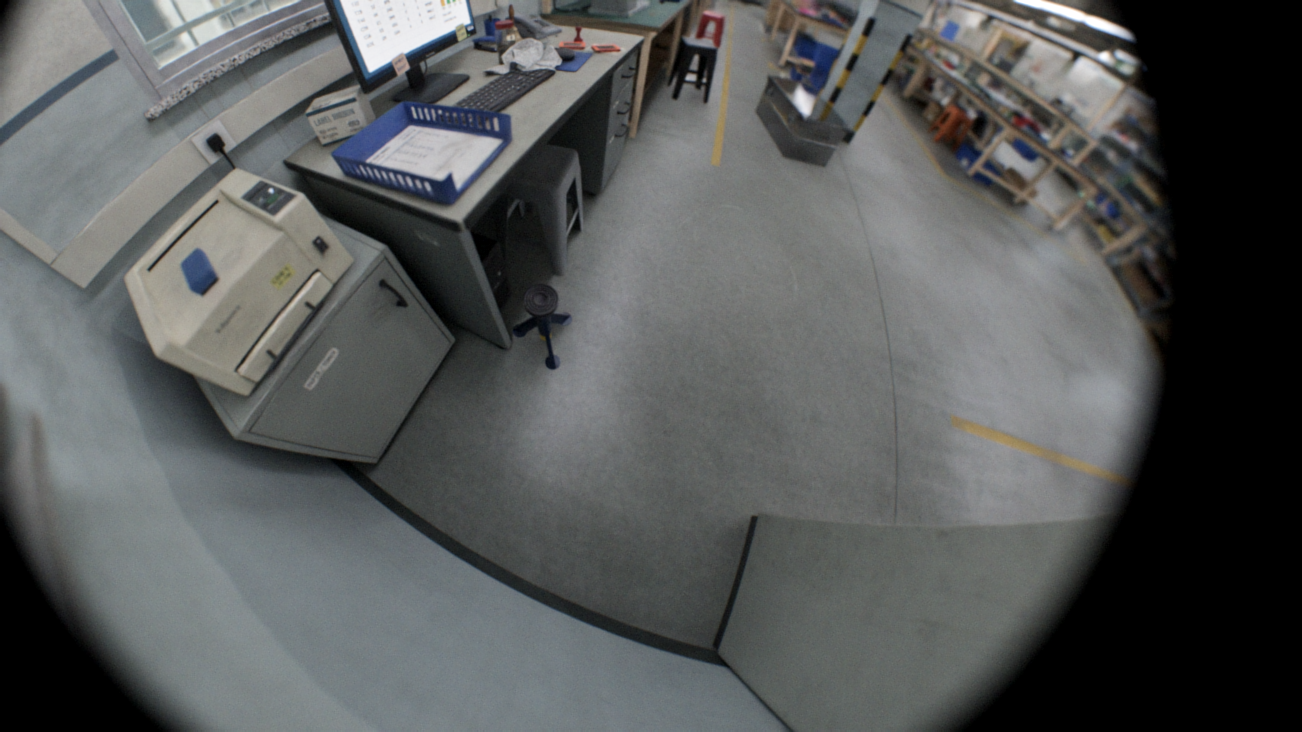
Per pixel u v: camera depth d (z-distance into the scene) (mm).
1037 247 1483
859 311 1220
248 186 509
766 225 1557
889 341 1114
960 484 689
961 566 190
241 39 521
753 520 767
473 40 1143
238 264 417
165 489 234
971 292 1242
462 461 926
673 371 1106
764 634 443
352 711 140
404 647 271
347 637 236
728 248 1459
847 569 373
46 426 126
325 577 323
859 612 292
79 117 249
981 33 4206
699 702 315
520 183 1054
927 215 1660
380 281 691
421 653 275
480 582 586
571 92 858
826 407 977
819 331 1173
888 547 322
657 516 818
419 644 292
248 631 157
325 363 594
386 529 608
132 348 412
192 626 117
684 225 1552
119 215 368
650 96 2487
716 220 1575
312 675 156
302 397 550
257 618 179
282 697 114
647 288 1328
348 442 719
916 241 1498
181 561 169
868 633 250
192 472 308
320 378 589
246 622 165
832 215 1618
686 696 332
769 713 278
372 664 215
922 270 1356
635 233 1520
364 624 276
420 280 969
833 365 1076
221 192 521
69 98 221
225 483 353
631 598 674
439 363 1079
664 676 396
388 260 699
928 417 882
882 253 1436
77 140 258
